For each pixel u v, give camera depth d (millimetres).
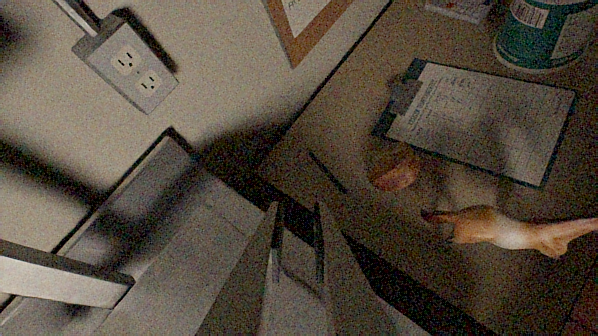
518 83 659
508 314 489
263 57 657
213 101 612
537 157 579
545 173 563
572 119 597
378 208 628
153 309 412
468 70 711
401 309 1193
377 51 825
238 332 67
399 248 581
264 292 81
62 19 389
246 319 70
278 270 102
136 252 568
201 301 397
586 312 1033
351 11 809
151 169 530
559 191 547
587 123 586
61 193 478
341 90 799
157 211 578
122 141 512
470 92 682
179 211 582
